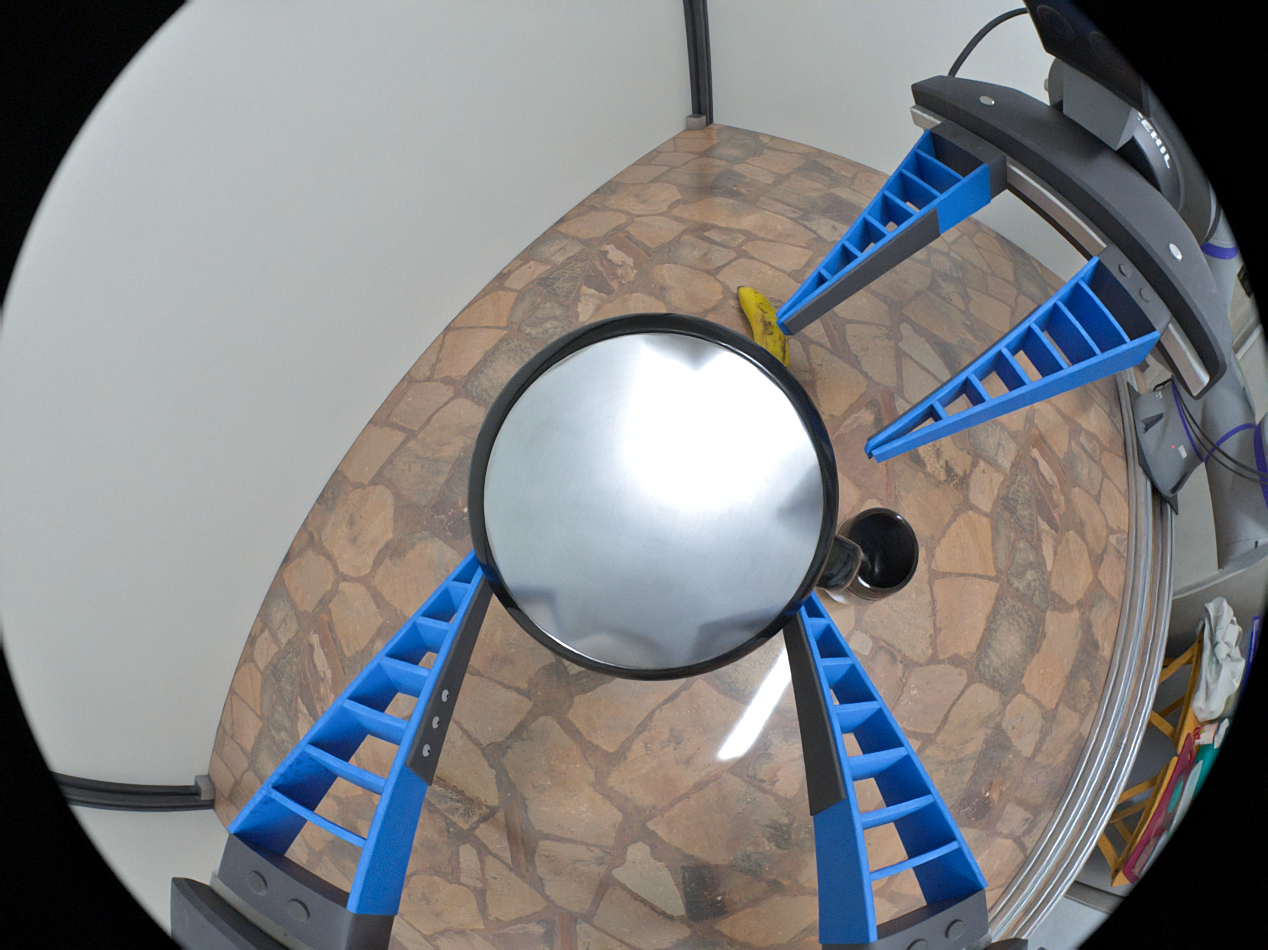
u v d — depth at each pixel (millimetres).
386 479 475
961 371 79
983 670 298
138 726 182
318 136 234
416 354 539
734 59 570
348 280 381
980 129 67
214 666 351
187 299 205
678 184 644
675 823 296
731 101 686
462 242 500
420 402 513
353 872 270
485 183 468
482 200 483
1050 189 55
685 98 684
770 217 580
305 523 469
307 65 156
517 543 87
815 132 652
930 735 287
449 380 520
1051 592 307
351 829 300
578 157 577
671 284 535
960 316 468
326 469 479
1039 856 143
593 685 360
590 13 356
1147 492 269
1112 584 277
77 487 121
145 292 152
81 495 128
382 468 482
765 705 333
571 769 329
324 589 428
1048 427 382
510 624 391
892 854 237
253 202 219
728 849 277
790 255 538
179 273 182
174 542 272
